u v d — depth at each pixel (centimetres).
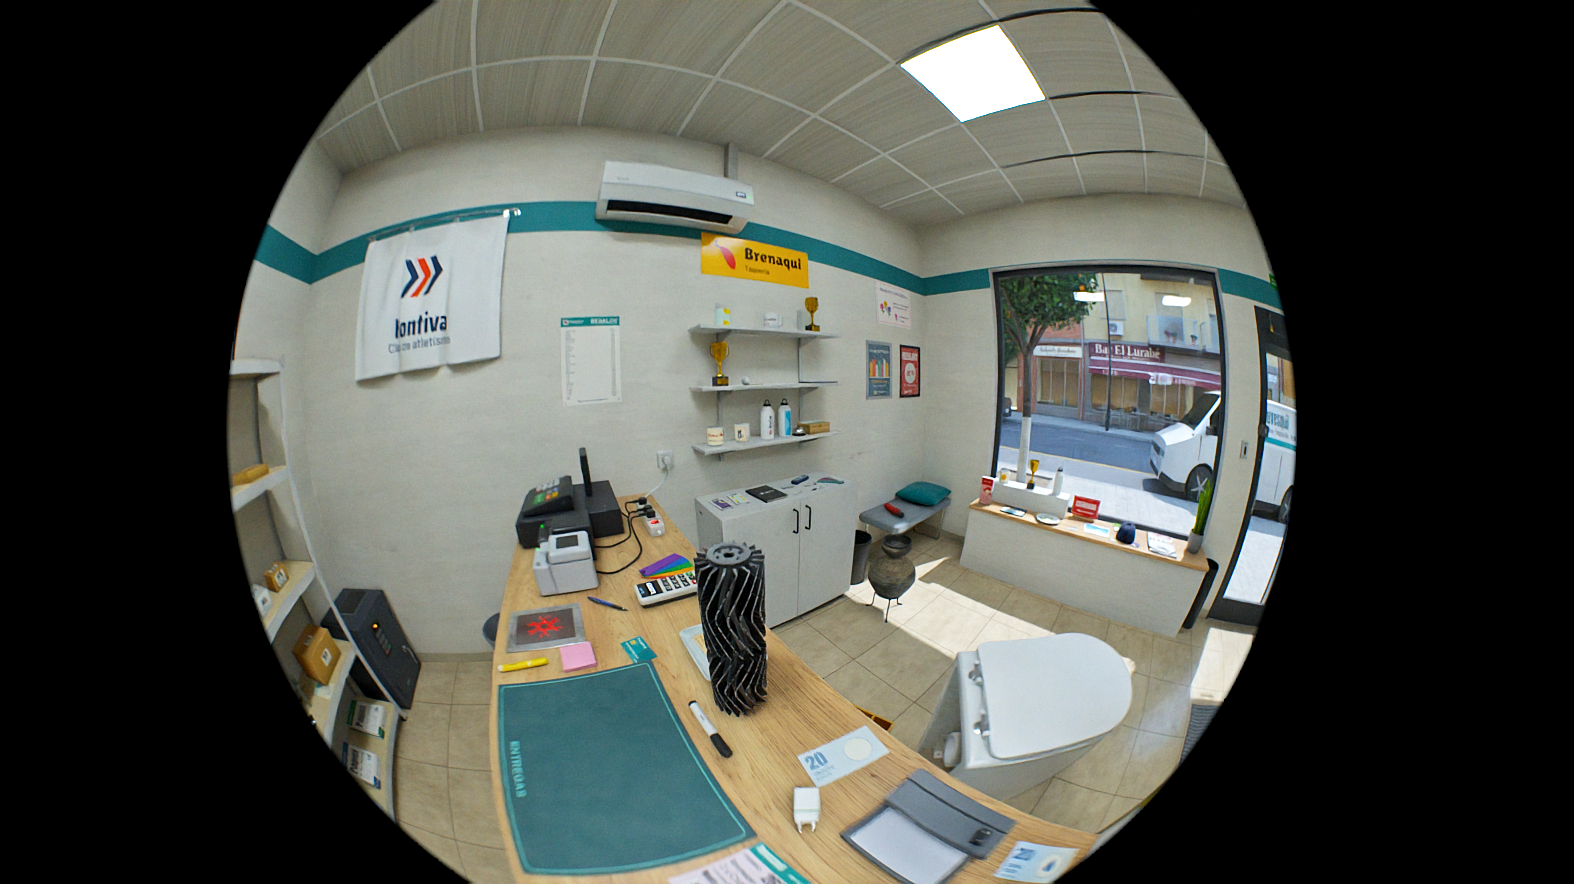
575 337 138.9
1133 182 70.5
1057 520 167.7
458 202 90.1
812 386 190.3
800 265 200.4
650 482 168.4
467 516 116.9
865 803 24.7
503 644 51.3
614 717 40.7
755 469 201.8
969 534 225.5
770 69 92.9
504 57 41.5
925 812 17.1
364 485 79.2
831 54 79.7
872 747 35.4
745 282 182.6
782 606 179.3
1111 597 114.6
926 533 296.0
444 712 67.5
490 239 103.2
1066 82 38.9
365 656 43.1
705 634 43.2
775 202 185.1
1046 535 168.3
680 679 53.0
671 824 21.4
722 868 14.4
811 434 198.2
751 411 195.4
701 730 41.0
